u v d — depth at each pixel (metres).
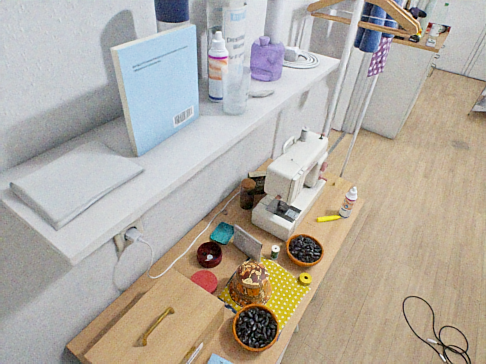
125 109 0.443
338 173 2.546
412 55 2.538
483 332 1.592
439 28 2.498
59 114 0.489
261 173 1.143
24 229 0.521
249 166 1.233
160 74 0.466
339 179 2.097
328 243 1.027
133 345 0.648
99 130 0.550
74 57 0.471
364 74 2.654
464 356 1.494
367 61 2.594
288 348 1.479
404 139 3.031
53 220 0.380
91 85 0.515
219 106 0.645
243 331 0.760
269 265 0.946
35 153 0.482
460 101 3.834
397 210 2.256
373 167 2.641
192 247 0.980
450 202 2.361
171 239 0.957
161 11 0.477
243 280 0.806
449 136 3.139
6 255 0.512
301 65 0.846
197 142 0.540
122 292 0.851
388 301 1.699
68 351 0.757
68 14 0.437
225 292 0.869
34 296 0.598
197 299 0.736
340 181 2.081
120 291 0.841
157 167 0.481
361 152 2.804
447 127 3.284
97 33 0.485
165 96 0.496
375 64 1.471
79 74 0.489
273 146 1.364
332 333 1.547
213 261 0.911
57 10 0.422
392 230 2.103
